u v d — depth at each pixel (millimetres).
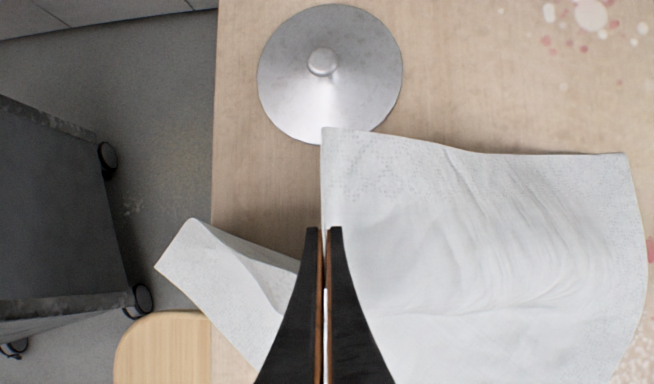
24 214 852
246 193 327
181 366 320
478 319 289
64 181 1004
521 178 265
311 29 330
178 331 324
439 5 324
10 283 764
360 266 195
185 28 1275
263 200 325
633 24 302
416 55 322
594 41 304
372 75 319
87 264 989
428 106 316
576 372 275
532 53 310
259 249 258
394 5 329
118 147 1261
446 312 218
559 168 287
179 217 1208
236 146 333
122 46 1300
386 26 328
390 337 294
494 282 219
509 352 282
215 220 328
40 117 977
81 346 1206
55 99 1314
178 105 1248
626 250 280
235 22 346
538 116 304
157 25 1291
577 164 292
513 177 262
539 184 271
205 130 1227
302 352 122
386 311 195
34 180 909
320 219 317
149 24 1295
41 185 926
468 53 316
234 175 330
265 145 330
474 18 319
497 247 224
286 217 321
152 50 1283
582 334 281
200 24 1270
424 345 290
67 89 1312
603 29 304
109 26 1316
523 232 238
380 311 195
